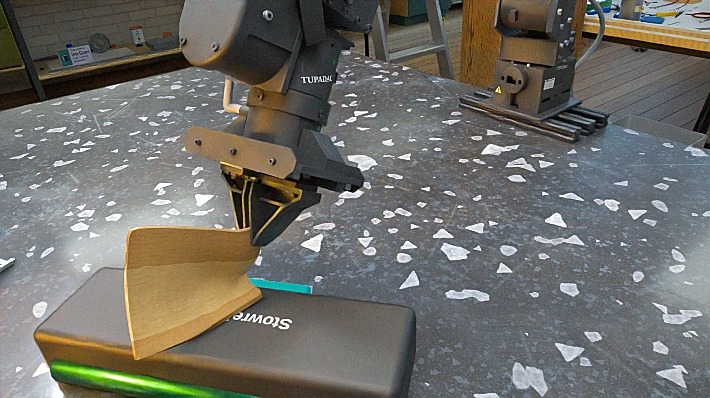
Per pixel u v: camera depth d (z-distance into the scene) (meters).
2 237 0.579
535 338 0.404
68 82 4.093
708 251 0.486
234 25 0.298
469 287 0.461
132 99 0.987
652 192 0.584
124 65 4.353
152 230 0.336
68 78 4.141
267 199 0.372
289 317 0.369
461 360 0.389
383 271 0.487
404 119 0.820
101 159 0.750
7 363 0.412
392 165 0.680
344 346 0.342
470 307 0.438
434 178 0.643
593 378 0.368
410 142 0.741
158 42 4.143
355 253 0.515
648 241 0.505
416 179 0.643
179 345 0.351
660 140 0.701
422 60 4.073
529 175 0.636
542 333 0.408
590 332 0.406
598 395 0.356
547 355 0.389
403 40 4.681
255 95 0.364
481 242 0.519
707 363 0.374
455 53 4.198
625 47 4.070
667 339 0.396
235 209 0.389
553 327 0.413
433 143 0.734
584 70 3.619
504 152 0.696
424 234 0.537
